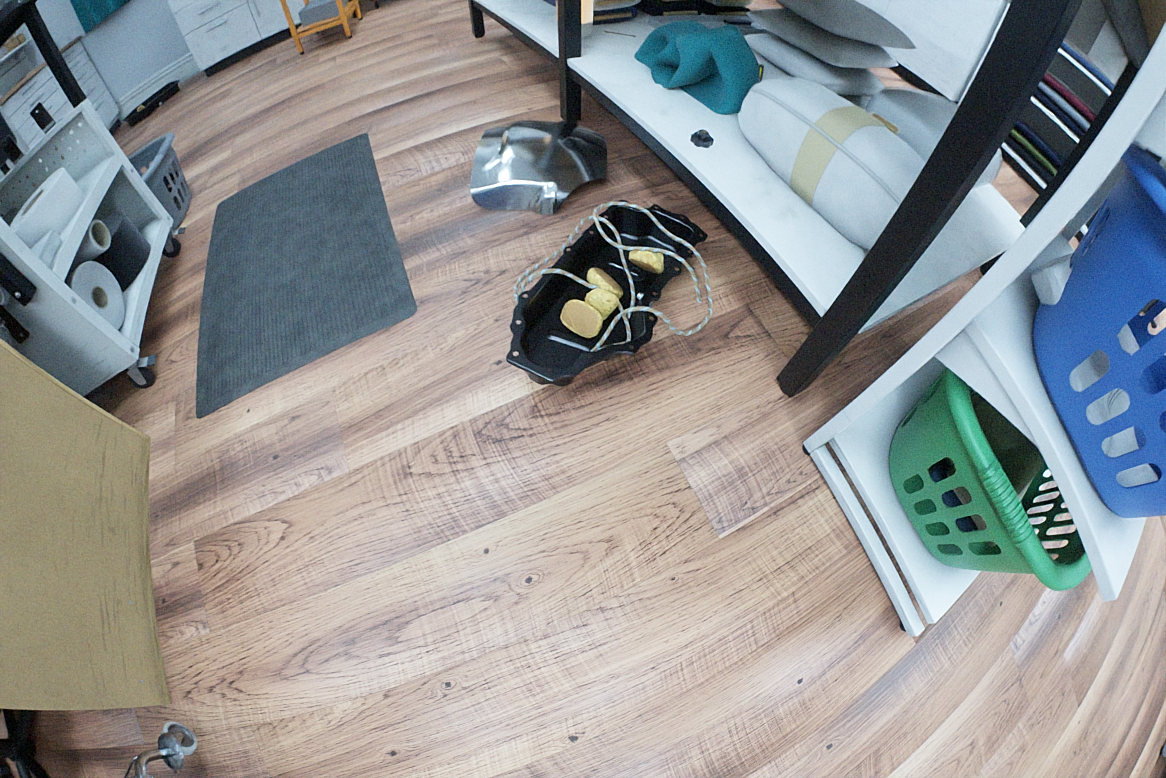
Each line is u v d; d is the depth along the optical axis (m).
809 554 0.674
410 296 0.908
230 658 0.575
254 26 1.769
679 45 0.809
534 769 0.532
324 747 0.525
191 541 0.665
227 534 0.678
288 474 0.735
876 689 0.560
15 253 0.350
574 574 0.670
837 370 0.831
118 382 0.829
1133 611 0.501
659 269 0.859
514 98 1.296
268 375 0.826
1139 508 0.209
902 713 0.532
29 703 0.206
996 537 0.407
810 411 0.790
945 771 0.462
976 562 0.472
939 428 0.491
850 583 0.647
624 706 0.578
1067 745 0.402
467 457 0.755
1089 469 0.272
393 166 1.133
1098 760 0.340
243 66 1.849
